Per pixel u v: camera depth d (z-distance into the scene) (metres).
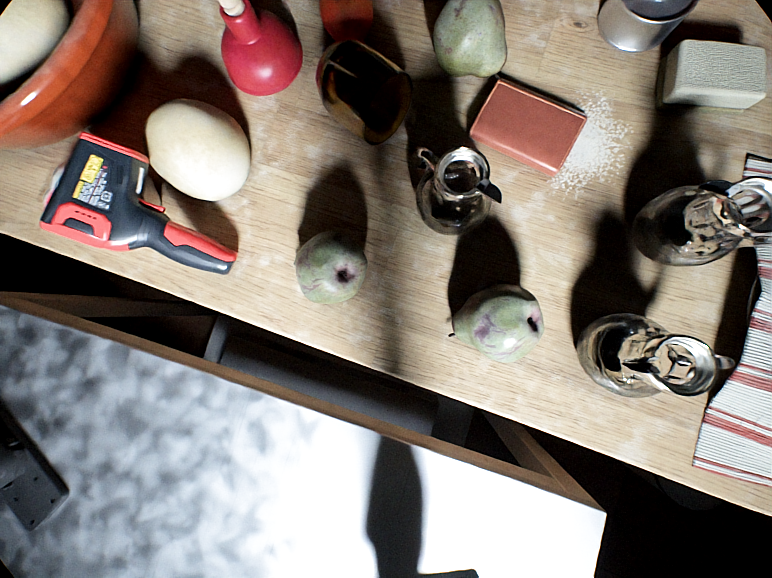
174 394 0.416
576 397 0.308
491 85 0.348
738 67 0.298
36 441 0.425
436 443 0.413
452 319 0.305
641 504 1.036
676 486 0.787
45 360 0.436
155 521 0.401
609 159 0.329
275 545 0.385
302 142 0.361
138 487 0.407
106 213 0.274
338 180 0.352
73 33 0.293
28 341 0.441
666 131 0.327
